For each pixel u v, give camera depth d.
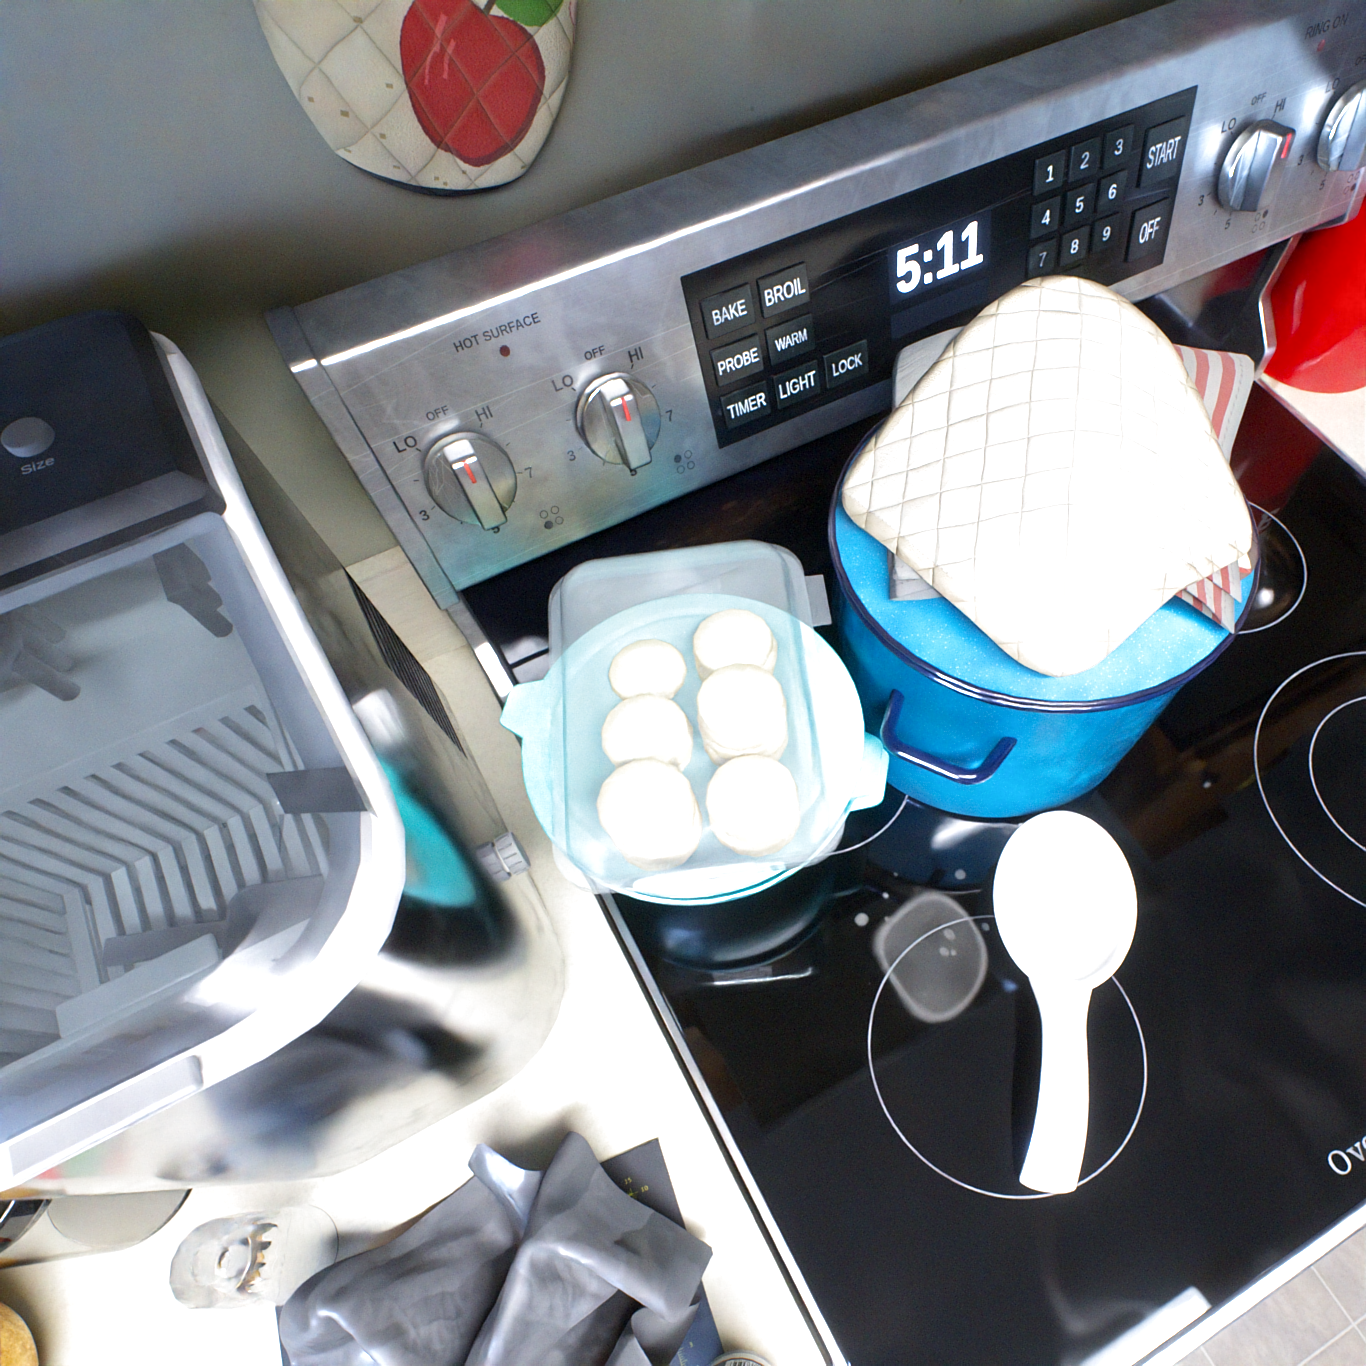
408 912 0.313
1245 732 0.601
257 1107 0.323
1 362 0.322
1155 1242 0.473
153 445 0.303
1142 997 0.527
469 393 0.413
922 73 0.474
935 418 0.439
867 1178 0.488
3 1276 0.478
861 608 0.444
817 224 0.436
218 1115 0.310
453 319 0.388
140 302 0.382
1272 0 0.482
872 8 0.433
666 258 0.413
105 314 0.332
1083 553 0.380
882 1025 0.523
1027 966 0.509
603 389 0.427
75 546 0.293
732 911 0.553
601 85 0.401
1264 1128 0.496
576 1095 0.513
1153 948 0.540
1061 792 0.545
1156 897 0.553
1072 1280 0.466
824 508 0.651
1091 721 0.445
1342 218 0.611
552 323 0.409
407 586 0.569
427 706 0.504
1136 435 0.399
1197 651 0.429
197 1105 0.292
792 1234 0.477
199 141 0.346
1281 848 0.566
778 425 0.507
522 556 0.486
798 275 0.447
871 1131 0.498
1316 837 0.568
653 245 0.407
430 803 0.371
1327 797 0.580
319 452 0.482
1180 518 0.399
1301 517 0.679
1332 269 0.659
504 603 0.563
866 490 0.453
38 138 0.323
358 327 0.382
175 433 0.309
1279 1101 0.502
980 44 0.477
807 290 0.455
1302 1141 0.493
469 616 0.546
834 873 0.563
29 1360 0.433
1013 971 0.535
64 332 0.328
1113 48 0.464
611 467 0.474
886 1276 0.468
